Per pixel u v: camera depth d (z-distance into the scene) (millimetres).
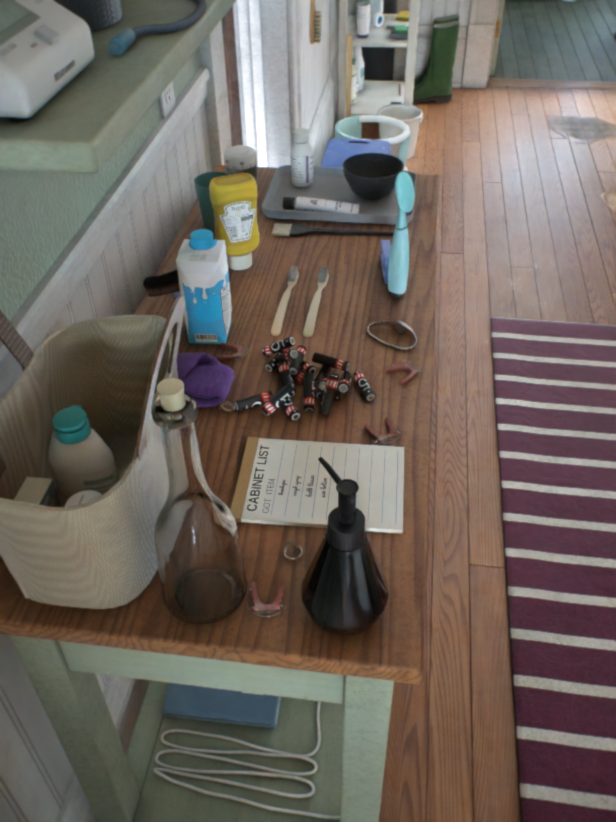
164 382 609
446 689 1564
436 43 3834
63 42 513
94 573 720
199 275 1023
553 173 3364
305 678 810
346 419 979
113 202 1079
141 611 769
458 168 3416
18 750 962
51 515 653
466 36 4042
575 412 2181
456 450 2082
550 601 1708
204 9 665
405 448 938
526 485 1968
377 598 719
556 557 1801
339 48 3416
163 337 650
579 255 2841
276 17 2348
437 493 1966
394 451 926
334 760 1218
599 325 2488
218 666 818
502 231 2984
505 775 1434
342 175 1500
